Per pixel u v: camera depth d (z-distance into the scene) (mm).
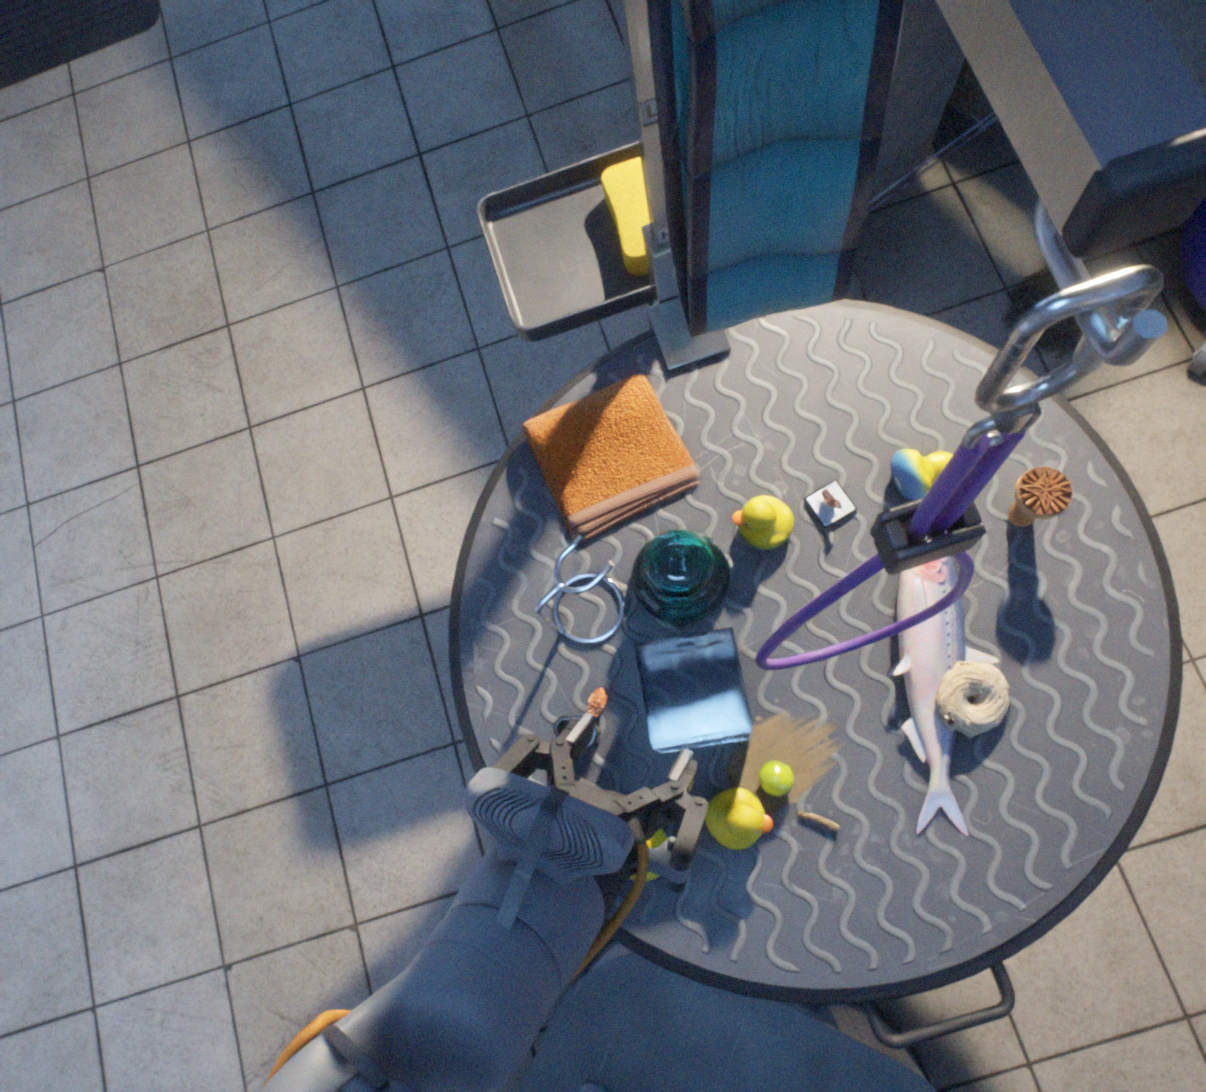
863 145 386
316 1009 1365
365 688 1479
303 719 1480
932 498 305
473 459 1555
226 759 1480
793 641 795
